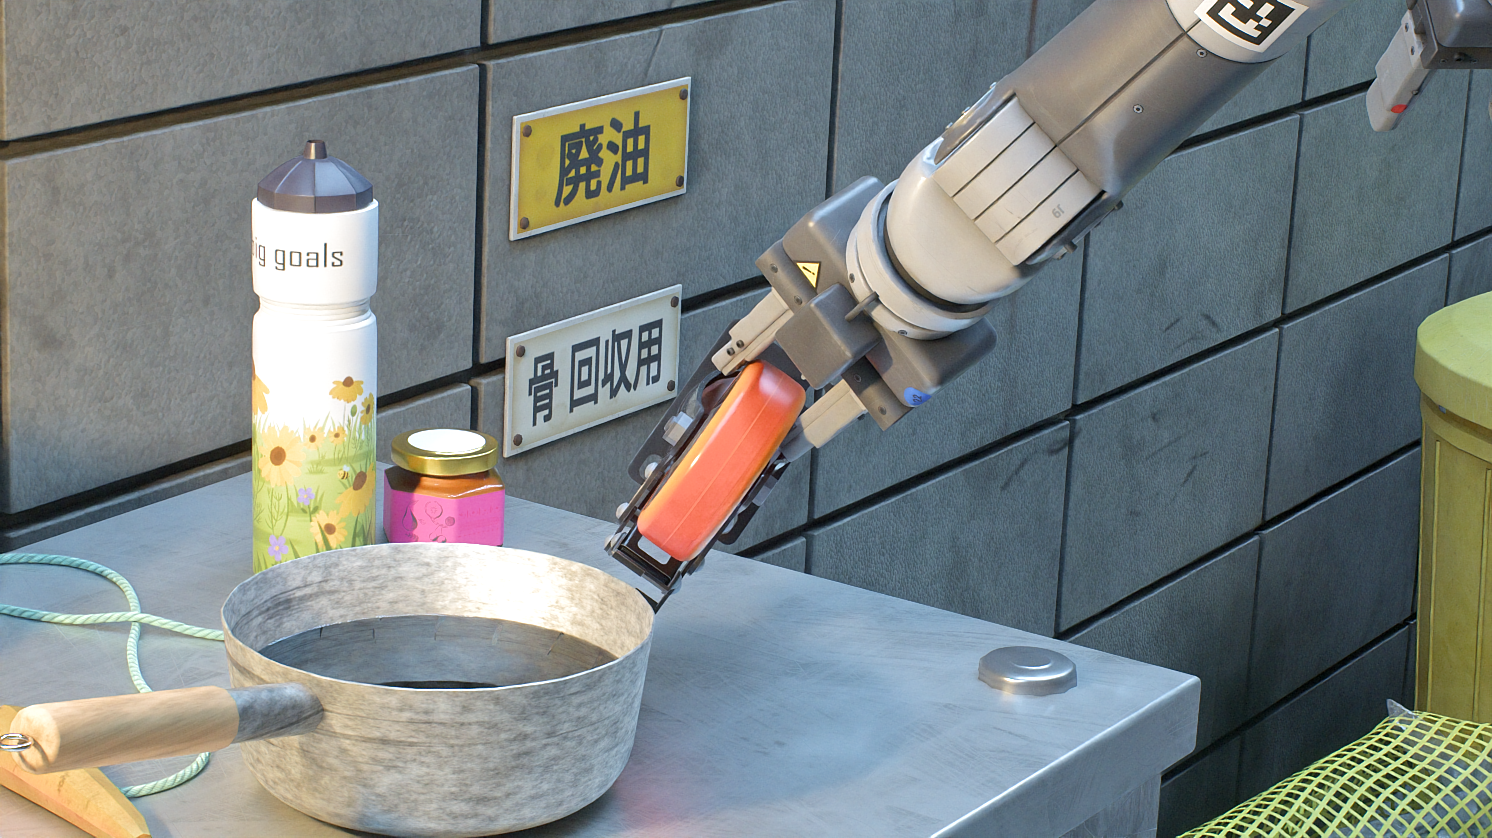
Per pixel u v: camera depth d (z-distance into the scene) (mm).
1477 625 3083
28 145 1753
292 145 1909
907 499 2589
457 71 2022
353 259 1672
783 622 1696
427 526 1758
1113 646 2950
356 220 1668
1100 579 2902
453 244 2051
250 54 1865
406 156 1996
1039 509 2779
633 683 1433
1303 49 3038
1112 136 1338
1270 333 3103
